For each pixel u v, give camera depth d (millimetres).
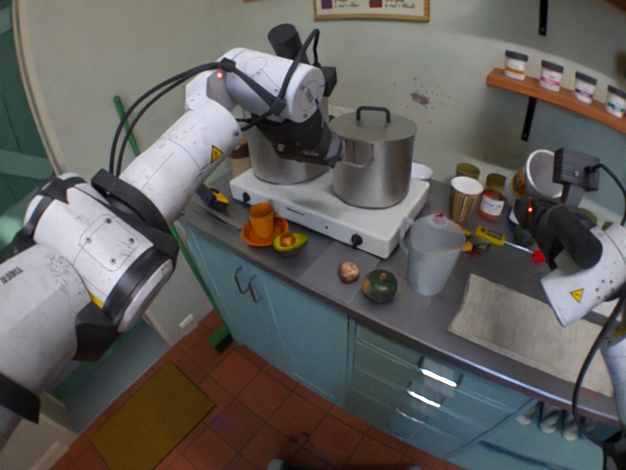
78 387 1257
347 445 1111
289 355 1114
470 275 640
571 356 444
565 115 590
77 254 177
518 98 655
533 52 553
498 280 629
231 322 1313
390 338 630
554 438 600
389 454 1060
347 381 925
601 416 335
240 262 856
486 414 586
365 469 1019
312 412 1243
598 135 549
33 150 827
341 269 653
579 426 201
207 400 1280
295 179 823
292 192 818
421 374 644
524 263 659
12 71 601
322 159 482
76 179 198
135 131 993
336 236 744
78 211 184
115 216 210
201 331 1606
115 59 798
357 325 677
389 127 641
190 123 258
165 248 236
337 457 1071
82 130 807
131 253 200
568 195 313
